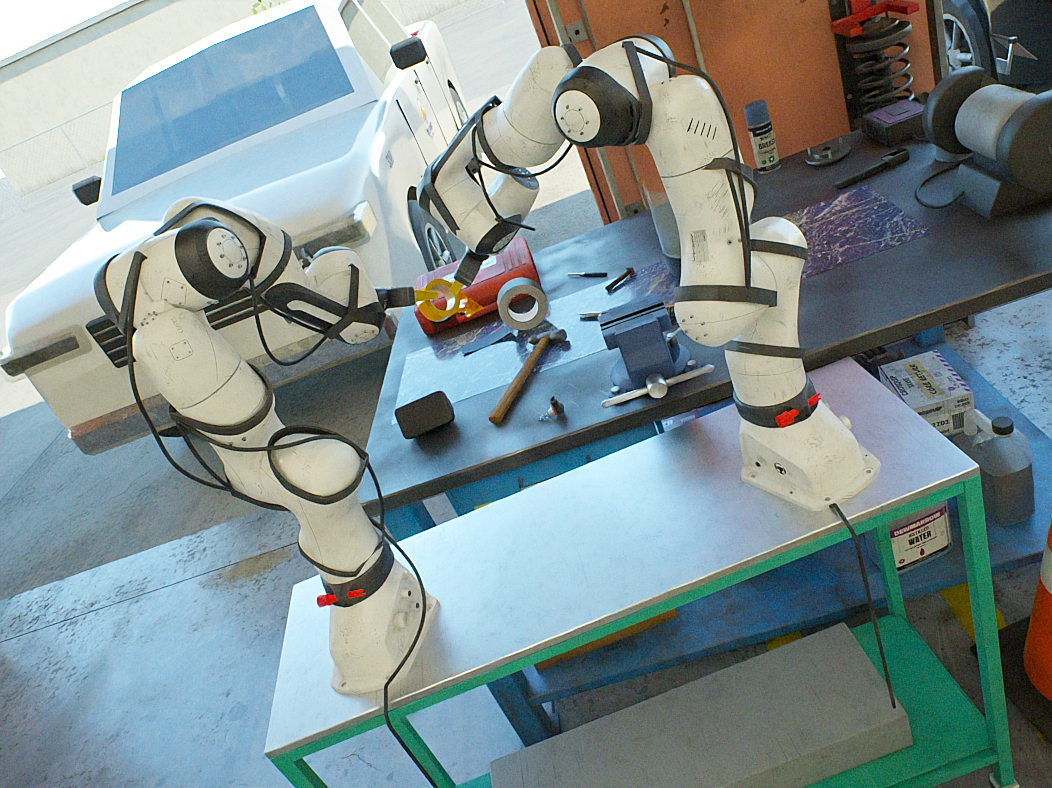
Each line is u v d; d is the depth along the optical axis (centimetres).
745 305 106.4
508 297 194.9
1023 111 143.2
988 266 148.0
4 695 322.6
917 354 253.9
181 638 309.7
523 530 138.8
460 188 134.1
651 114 100.0
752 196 106.0
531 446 155.4
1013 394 251.4
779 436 119.6
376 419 190.1
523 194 137.0
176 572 352.6
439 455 165.3
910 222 172.6
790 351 115.3
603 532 130.6
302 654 133.4
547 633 116.9
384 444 178.2
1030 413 242.0
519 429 162.0
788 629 189.2
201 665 291.0
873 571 191.7
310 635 136.7
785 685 162.2
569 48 109.2
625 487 138.1
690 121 99.5
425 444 171.3
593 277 212.0
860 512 113.8
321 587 147.0
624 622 116.8
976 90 167.9
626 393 144.7
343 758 230.4
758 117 218.9
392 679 118.6
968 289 144.3
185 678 288.2
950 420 216.5
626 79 100.2
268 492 113.3
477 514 147.7
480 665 116.6
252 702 264.4
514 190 136.2
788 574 200.5
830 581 193.9
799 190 208.9
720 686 167.6
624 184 268.7
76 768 269.8
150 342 97.9
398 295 154.1
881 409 130.2
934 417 216.1
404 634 125.1
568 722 212.1
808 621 188.0
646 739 163.8
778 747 152.0
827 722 152.5
